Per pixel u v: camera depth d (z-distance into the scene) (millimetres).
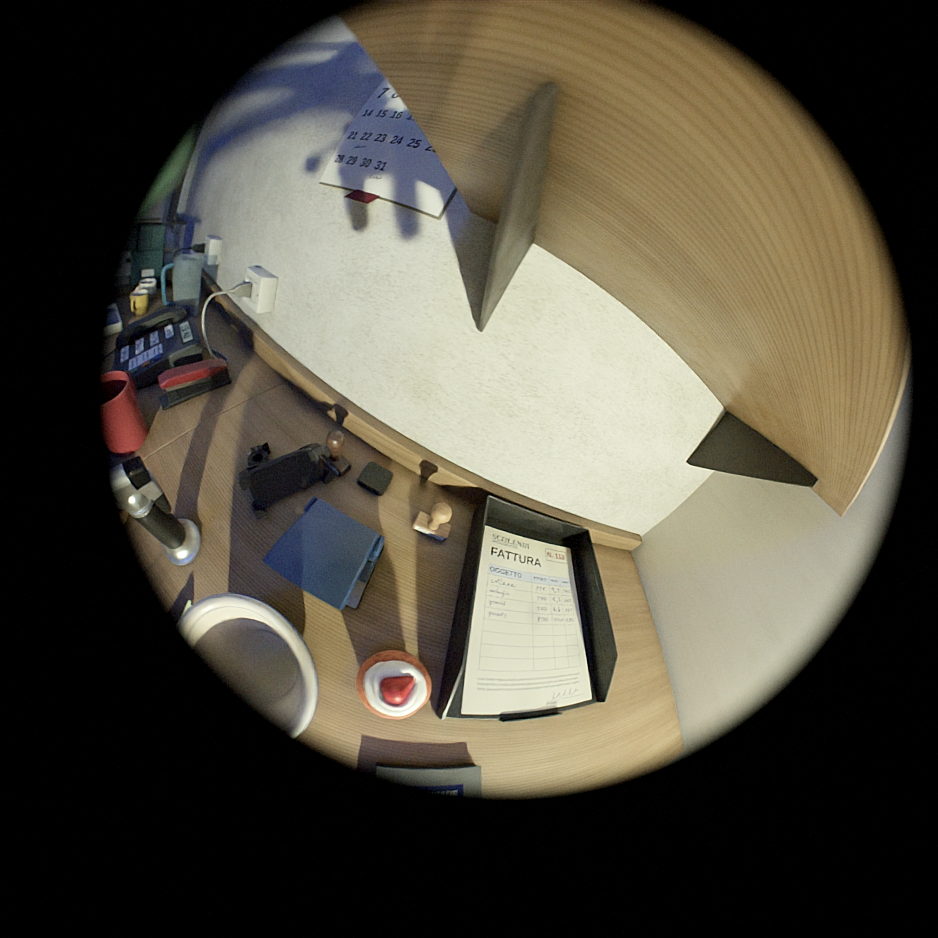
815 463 89
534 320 290
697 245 74
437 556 260
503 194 150
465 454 384
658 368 298
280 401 289
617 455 363
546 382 322
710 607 183
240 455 169
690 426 331
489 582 253
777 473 163
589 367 308
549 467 381
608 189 82
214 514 91
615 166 63
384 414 368
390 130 175
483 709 80
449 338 308
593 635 202
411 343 315
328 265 271
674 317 180
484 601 222
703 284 98
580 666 154
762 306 65
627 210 89
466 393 338
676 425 332
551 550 356
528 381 323
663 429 337
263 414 244
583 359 305
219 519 93
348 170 200
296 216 230
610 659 148
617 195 82
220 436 156
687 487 391
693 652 136
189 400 129
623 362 300
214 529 80
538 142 58
